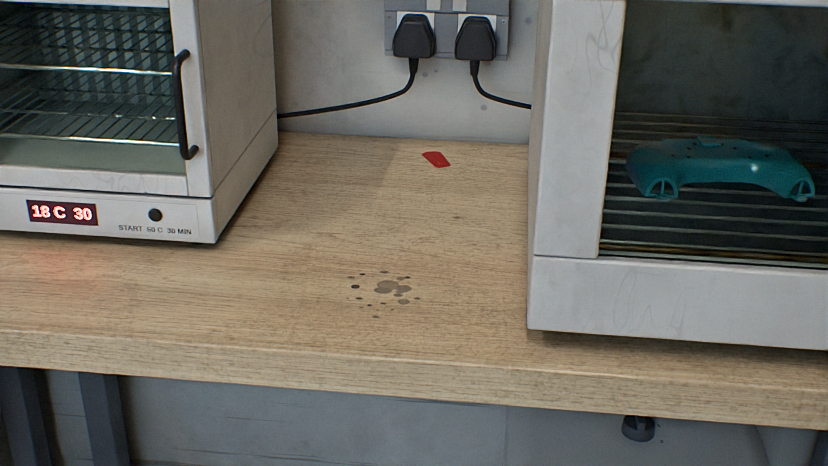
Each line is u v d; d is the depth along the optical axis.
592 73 0.666
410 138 1.213
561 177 0.704
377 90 1.196
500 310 0.836
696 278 0.728
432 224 0.989
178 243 0.942
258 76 1.035
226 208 0.946
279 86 1.208
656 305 0.742
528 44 1.149
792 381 0.745
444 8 1.099
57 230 0.929
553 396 0.765
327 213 1.009
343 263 0.910
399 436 1.435
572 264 0.735
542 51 0.809
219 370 0.791
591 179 0.702
